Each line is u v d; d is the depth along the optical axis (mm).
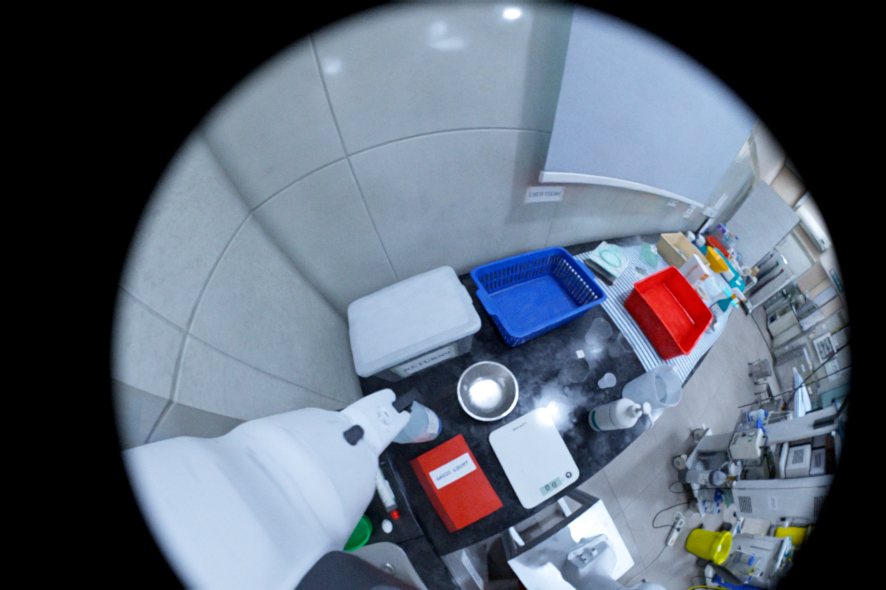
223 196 95
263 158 115
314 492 56
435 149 282
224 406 113
